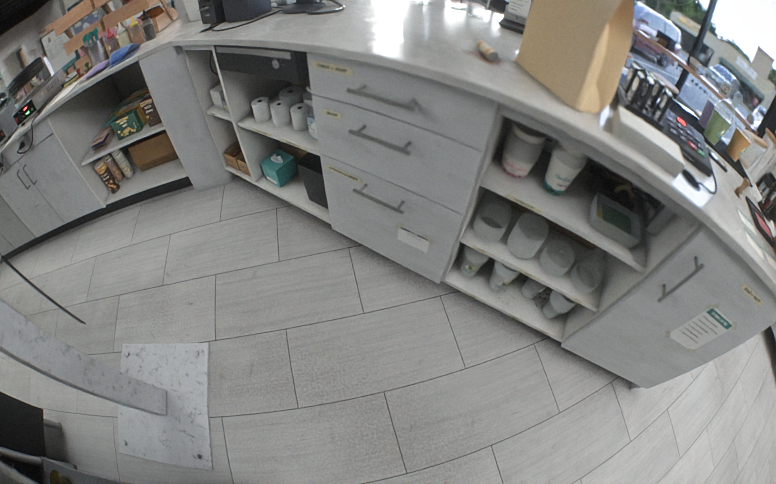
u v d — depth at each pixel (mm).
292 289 1203
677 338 616
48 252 1201
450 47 606
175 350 1001
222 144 1339
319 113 792
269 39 642
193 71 969
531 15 484
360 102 696
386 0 926
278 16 803
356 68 622
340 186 1000
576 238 929
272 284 1210
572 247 925
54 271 1131
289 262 1271
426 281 1248
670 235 525
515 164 699
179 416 857
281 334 1097
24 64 2628
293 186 1353
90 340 959
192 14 948
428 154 715
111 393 587
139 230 1334
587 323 852
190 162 1321
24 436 379
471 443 899
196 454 788
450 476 833
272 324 1116
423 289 1227
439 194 795
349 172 921
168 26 1037
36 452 406
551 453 857
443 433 921
